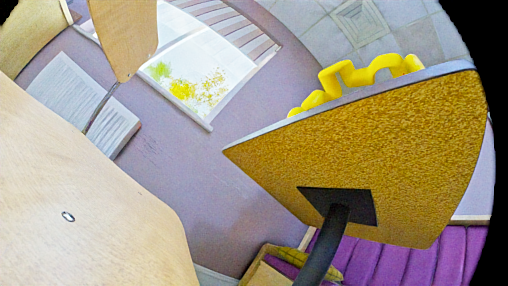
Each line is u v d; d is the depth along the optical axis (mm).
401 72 242
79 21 452
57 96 423
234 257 897
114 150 587
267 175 523
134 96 708
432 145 80
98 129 555
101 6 107
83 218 65
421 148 99
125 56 278
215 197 876
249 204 968
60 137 127
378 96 113
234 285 861
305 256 655
